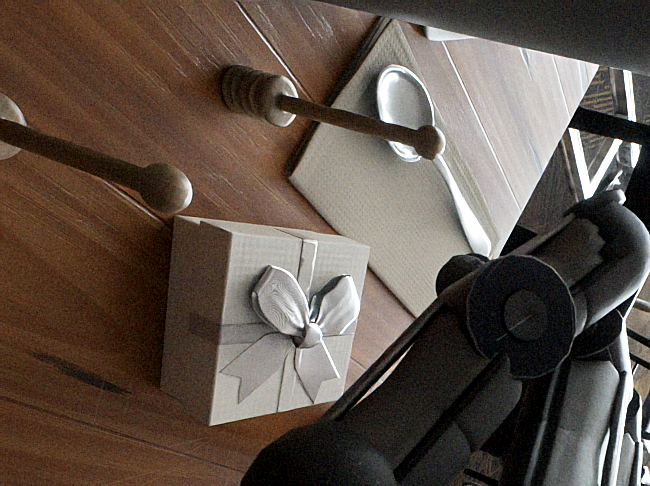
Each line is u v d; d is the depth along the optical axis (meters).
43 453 0.281
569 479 0.091
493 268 0.085
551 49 0.238
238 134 0.300
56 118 0.236
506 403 0.088
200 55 0.272
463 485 0.171
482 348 0.084
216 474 0.372
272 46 0.298
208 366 0.294
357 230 0.387
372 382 0.086
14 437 0.268
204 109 0.282
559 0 0.211
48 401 0.274
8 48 0.216
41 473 0.284
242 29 0.283
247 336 0.301
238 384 0.308
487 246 0.515
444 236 0.464
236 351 0.299
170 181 0.167
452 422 0.082
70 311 0.267
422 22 0.261
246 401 0.316
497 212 0.521
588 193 1.794
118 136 0.257
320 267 0.323
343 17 0.325
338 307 0.334
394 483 0.078
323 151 0.341
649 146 0.905
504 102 0.471
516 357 0.087
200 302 0.288
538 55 0.485
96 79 0.242
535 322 0.087
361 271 0.350
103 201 0.261
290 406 0.344
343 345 0.362
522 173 0.531
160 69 0.260
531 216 2.145
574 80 0.545
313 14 0.310
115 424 0.305
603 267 0.094
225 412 0.308
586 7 0.209
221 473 0.375
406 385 0.083
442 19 0.249
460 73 0.417
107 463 0.309
